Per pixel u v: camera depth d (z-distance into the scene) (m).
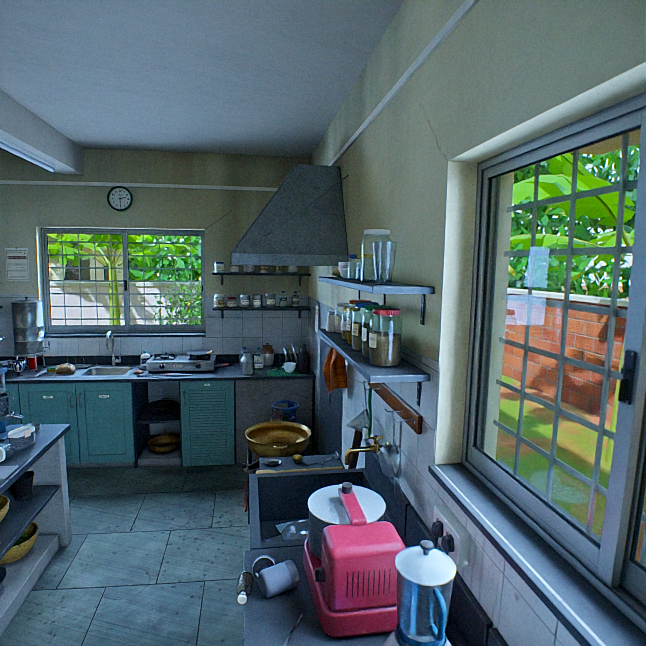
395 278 1.938
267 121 3.420
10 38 2.088
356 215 2.630
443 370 1.498
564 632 0.866
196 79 2.629
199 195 4.451
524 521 1.181
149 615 2.346
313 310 4.352
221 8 1.870
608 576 0.897
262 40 2.153
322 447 3.818
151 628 2.257
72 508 3.374
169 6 1.851
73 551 2.859
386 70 2.039
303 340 4.786
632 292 0.851
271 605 1.373
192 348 4.617
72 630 2.214
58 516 2.866
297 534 2.090
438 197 1.493
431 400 1.550
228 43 2.184
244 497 3.597
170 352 4.587
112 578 2.621
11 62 2.352
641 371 0.838
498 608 1.111
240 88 2.767
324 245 2.831
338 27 2.020
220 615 2.367
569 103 0.883
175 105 3.074
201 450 4.150
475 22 1.224
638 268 0.837
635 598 0.873
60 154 3.703
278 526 2.212
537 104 0.965
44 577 2.597
